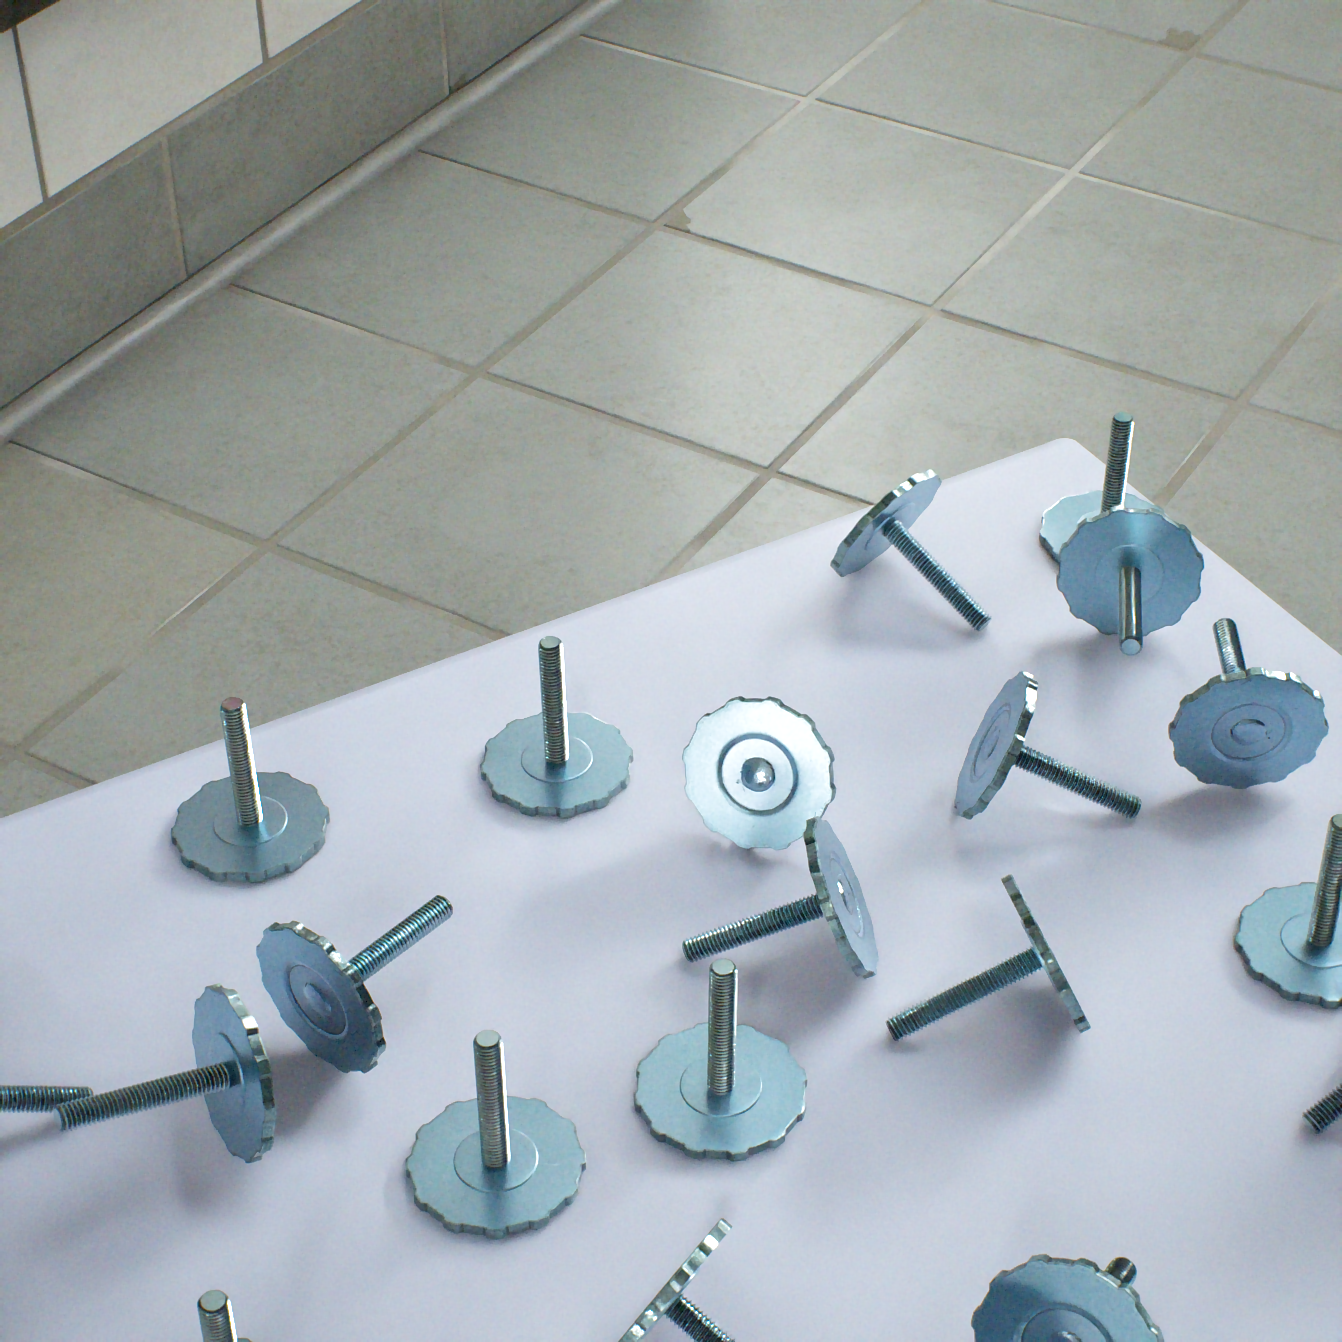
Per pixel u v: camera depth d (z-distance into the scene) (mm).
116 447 1529
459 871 633
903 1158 564
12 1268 543
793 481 1502
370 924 619
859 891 614
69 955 612
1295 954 605
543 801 647
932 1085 580
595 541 1457
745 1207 554
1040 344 1610
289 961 573
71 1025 595
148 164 1579
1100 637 699
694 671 690
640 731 671
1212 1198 555
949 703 679
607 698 681
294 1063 586
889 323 1626
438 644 1388
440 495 1491
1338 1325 530
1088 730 671
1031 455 764
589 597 1418
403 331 1623
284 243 1704
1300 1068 583
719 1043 563
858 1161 564
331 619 1405
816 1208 554
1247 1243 546
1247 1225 550
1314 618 1401
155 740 1331
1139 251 1690
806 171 1772
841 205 1737
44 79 1478
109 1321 533
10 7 1343
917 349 1604
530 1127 568
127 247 1588
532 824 645
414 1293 538
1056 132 1812
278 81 1661
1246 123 1820
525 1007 598
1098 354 1598
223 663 1377
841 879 602
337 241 1706
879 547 718
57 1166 564
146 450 1527
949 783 655
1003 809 648
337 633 1396
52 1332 531
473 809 649
